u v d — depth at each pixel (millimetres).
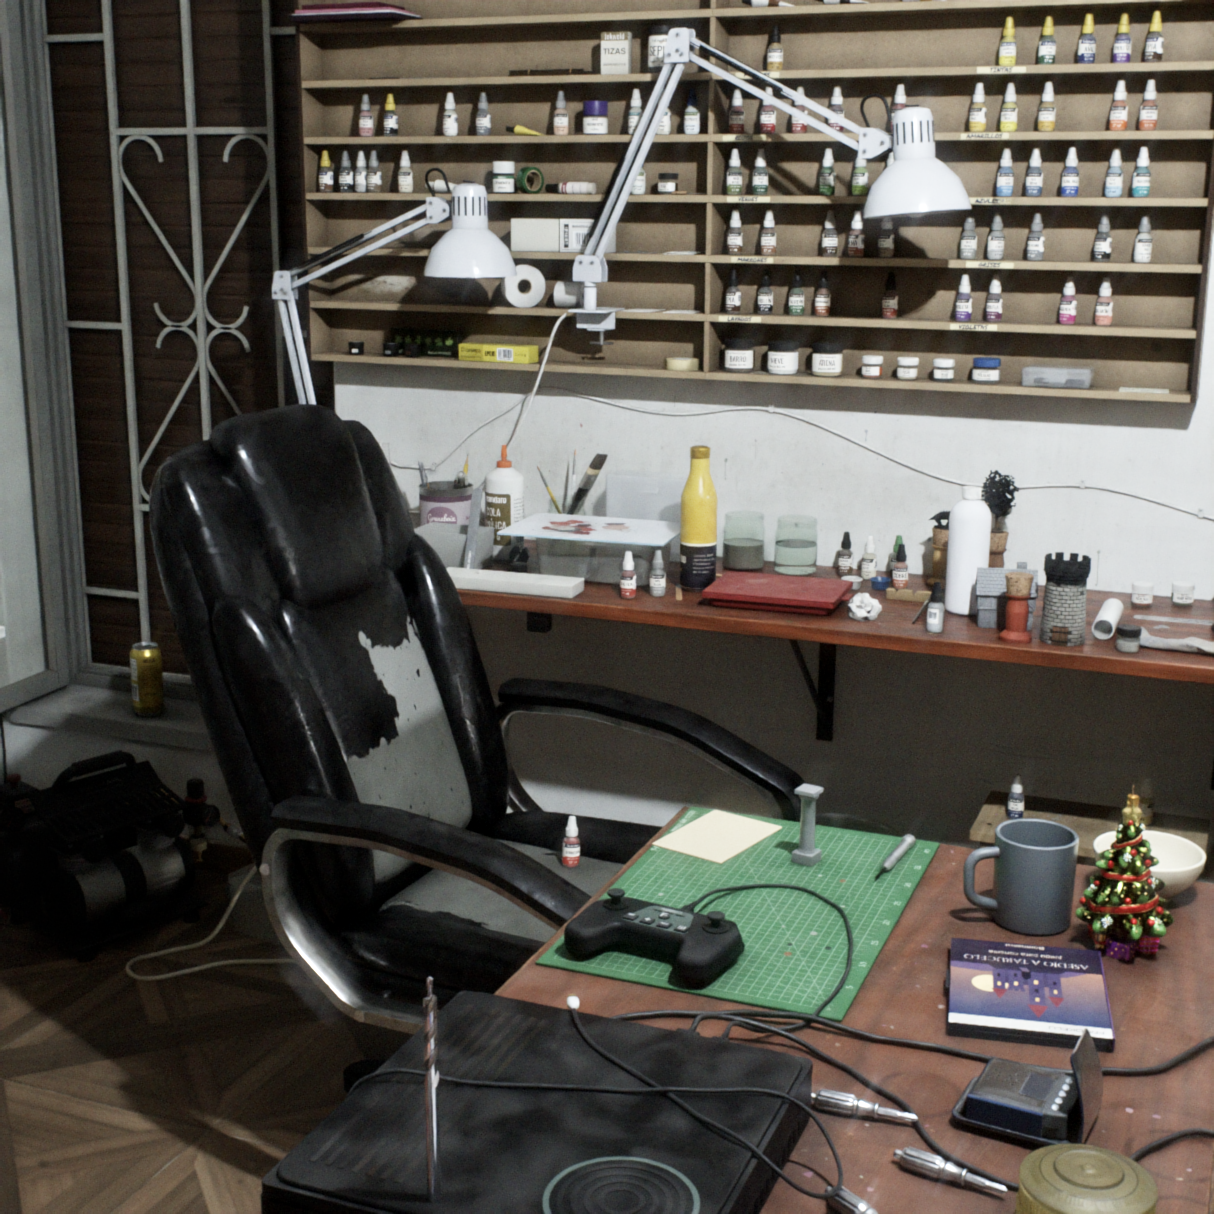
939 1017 1460
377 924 2250
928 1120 1297
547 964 1550
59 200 3685
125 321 3663
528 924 2290
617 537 2762
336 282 3201
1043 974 1511
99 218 3655
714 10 2742
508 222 3041
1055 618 2435
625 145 2926
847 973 1528
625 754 3197
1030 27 2636
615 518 2924
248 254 3535
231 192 3516
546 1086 1235
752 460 2971
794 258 2783
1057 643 2440
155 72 3521
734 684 3080
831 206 2815
